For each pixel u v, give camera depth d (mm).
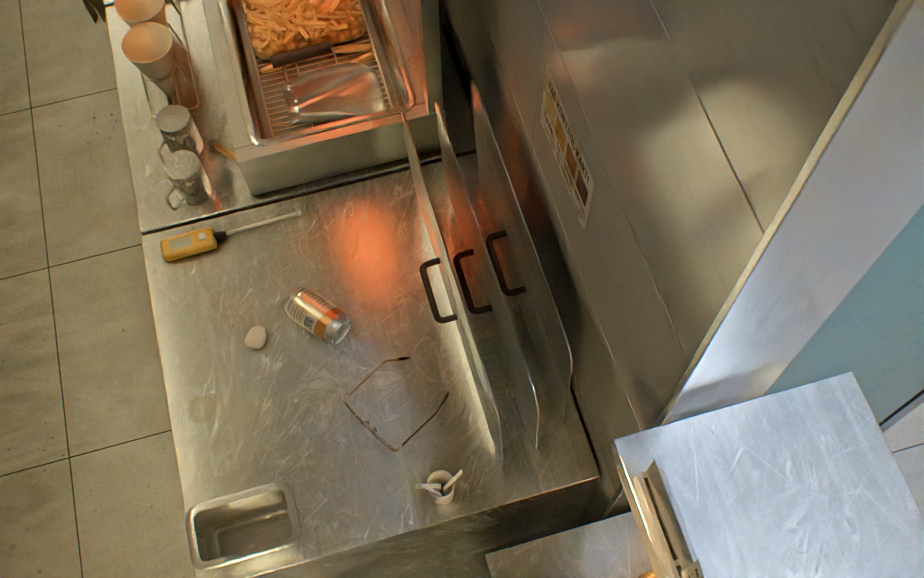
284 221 1844
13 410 2617
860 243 804
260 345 1719
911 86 583
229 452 1649
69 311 2742
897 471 1068
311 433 1660
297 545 1578
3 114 3047
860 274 877
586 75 1137
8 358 2683
